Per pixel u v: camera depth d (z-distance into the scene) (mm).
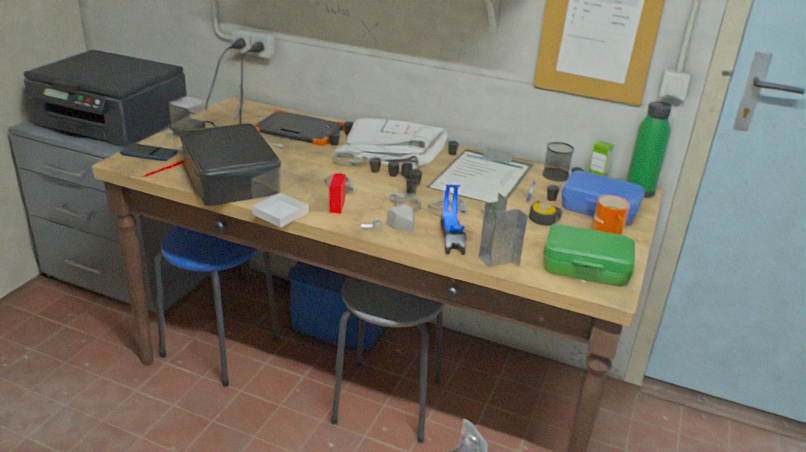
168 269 2659
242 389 2357
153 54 2689
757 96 1939
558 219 1898
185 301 2763
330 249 1880
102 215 2512
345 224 1832
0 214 2623
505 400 2381
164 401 2289
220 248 2276
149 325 2369
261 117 2450
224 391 2344
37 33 2584
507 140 2272
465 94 2259
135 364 2433
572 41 2041
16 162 2635
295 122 2385
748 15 1893
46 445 2102
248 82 2572
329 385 2398
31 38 2565
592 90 2082
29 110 2633
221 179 1852
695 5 1870
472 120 2289
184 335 2583
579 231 1716
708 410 2380
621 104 2078
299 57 2441
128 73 2476
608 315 1589
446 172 2133
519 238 1658
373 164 2092
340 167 2131
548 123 2193
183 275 2758
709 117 1996
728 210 2115
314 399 2336
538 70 2119
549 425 2291
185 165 2061
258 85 2561
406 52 2276
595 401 1738
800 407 2304
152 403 2278
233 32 2448
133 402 2276
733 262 2180
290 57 2455
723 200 2108
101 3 2680
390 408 2319
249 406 2291
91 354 2464
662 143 1977
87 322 2616
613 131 2123
